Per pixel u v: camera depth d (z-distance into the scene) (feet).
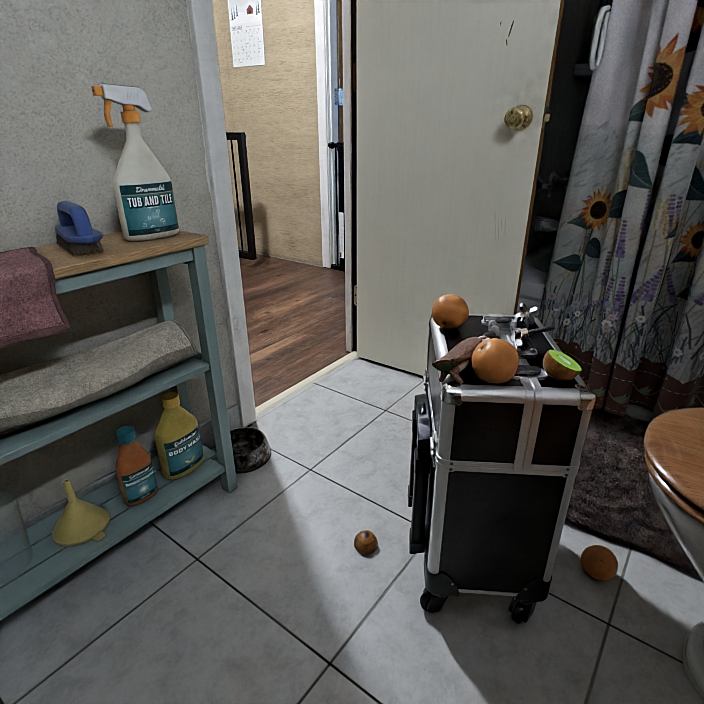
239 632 3.090
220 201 4.125
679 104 4.154
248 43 9.906
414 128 5.018
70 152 3.161
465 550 2.865
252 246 10.511
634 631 3.078
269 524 3.916
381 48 4.921
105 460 3.940
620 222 4.434
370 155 5.419
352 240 6.166
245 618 3.177
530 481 2.609
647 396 5.031
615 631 3.079
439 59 4.637
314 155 9.892
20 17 2.780
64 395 2.905
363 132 5.369
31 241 3.112
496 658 2.929
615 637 3.044
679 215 4.132
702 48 3.721
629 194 4.304
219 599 3.305
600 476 4.329
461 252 5.205
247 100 10.463
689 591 3.335
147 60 3.400
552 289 5.152
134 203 3.098
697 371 4.467
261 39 9.678
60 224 3.223
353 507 4.081
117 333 3.741
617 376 4.819
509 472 2.589
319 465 4.583
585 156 4.562
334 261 10.645
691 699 2.718
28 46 2.843
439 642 3.021
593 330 4.994
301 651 2.976
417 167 5.150
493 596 3.309
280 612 3.213
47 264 2.592
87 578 3.466
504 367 2.344
